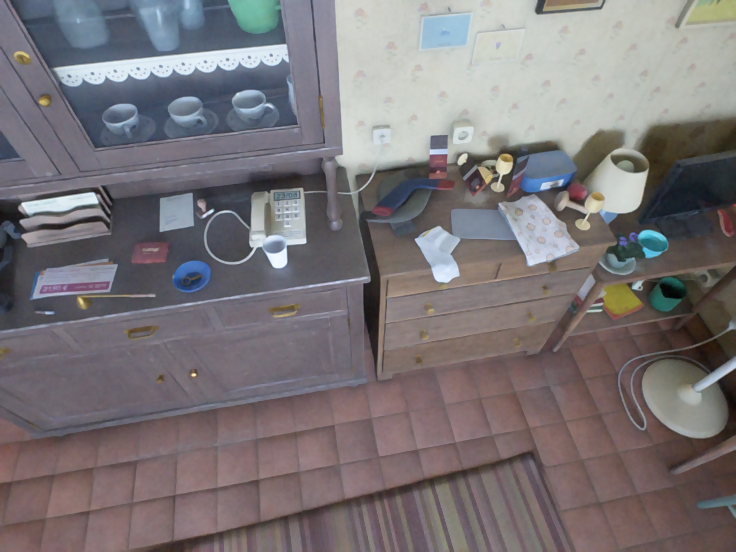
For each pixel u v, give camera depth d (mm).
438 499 1828
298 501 1831
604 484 1865
